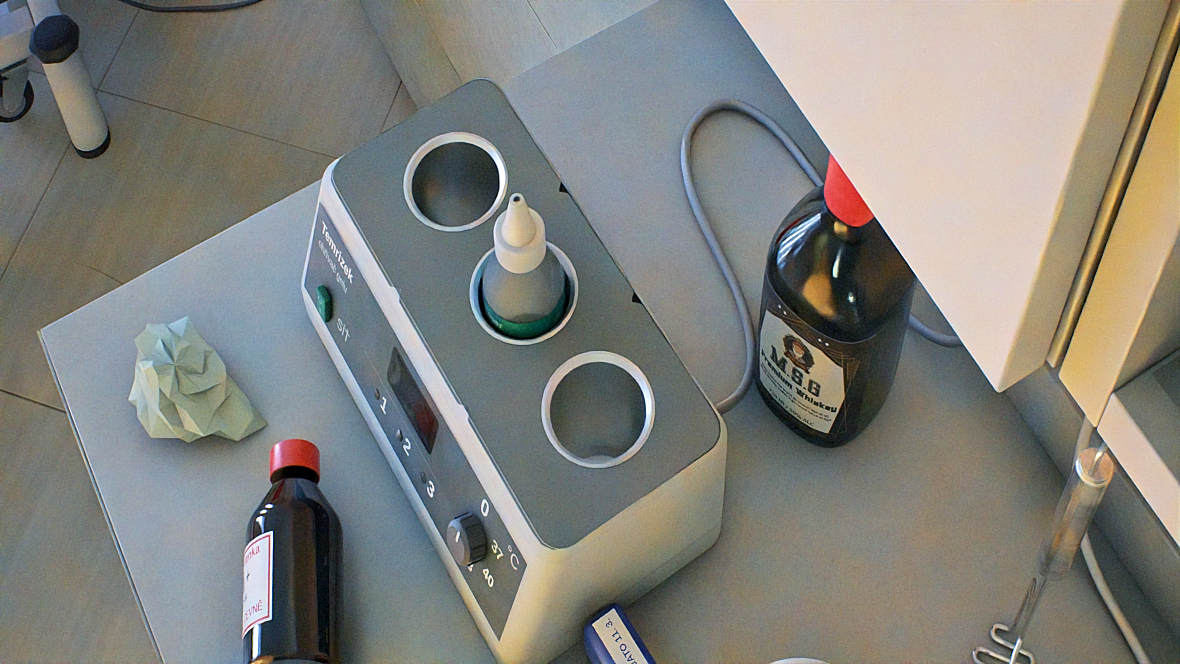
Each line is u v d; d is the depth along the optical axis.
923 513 1.065
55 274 2.277
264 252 1.176
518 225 0.951
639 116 1.225
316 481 1.057
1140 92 0.385
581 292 1.011
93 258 2.288
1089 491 0.777
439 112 1.081
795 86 0.513
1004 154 0.414
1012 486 1.072
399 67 2.361
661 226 1.177
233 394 1.101
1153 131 0.386
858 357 0.997
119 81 2.440
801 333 1.002
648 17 1.271
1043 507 1.064
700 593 1.042
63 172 2.362
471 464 0.970
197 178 2.349
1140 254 0.410
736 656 1.022
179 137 2.385
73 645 2.013
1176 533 0.443
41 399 2.182
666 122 1.222
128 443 1.105
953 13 0.411
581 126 1.222
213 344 1.141
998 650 1.019
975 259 0.449
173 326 1.125
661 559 1.010
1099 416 0.458
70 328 1.150
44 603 2.041
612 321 1.000
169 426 1.086
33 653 2.009
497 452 0.959
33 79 2.447
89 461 1.100
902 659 1.018
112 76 2.445
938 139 0.442
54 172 2.362
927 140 0.448
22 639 2.019
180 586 1.054
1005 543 1.053
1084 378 0.457
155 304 1.158
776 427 1.098
